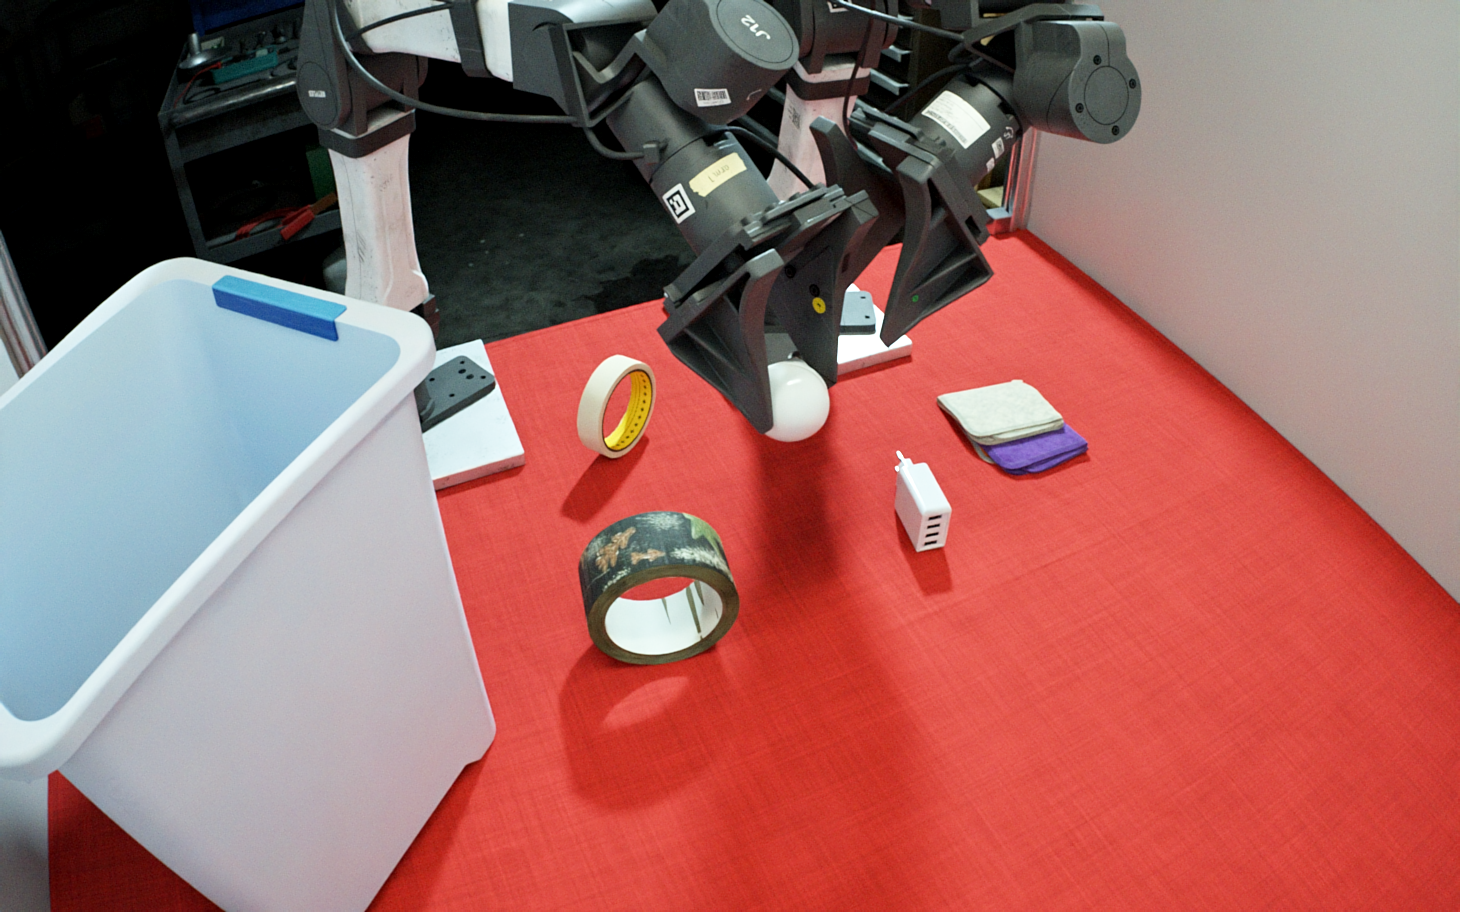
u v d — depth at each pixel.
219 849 0.389
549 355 1.040
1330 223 0.800
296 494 0.400
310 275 2.389
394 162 0.714
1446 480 0.736
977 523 0.846
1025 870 0.587
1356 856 0.561
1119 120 0.500
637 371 0.885
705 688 0.711
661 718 0.690
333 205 1.992
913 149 0.511
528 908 0.565
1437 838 0.559
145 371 0.539
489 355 1.041
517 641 0.742
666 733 0.679
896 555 0.817
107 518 0.524
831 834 0.615
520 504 0.862
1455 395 0.707
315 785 0.464
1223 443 0.929
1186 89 0.923
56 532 0.484
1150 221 1.046
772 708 0.698
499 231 2.896
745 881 0.587
